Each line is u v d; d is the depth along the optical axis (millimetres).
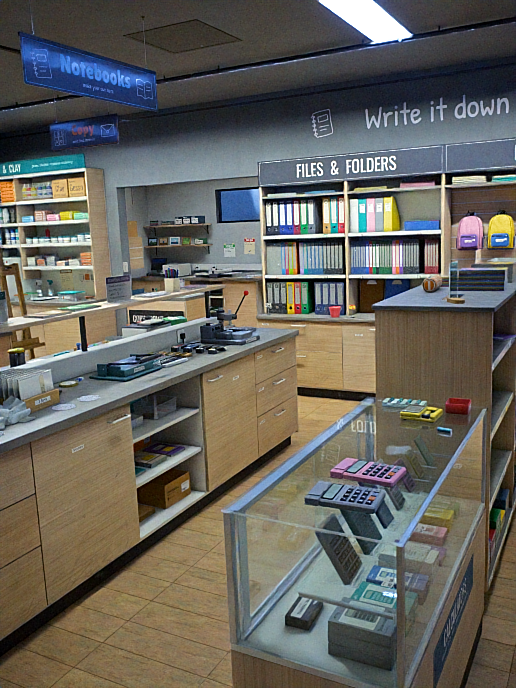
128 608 2951
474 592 2422
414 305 2699
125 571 3273
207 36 4537
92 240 7590
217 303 11030
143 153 7402
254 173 6794
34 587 2715
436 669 1866
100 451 3040
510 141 5287
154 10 3962
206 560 3348
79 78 3617
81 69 3627
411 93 5921
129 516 3250
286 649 1747
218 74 5690
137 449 3852
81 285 8144
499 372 3390
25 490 2650
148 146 7354
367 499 1688
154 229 11397
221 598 2999
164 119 7195
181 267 10844
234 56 5112
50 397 3018
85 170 7443
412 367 2750
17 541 2624
